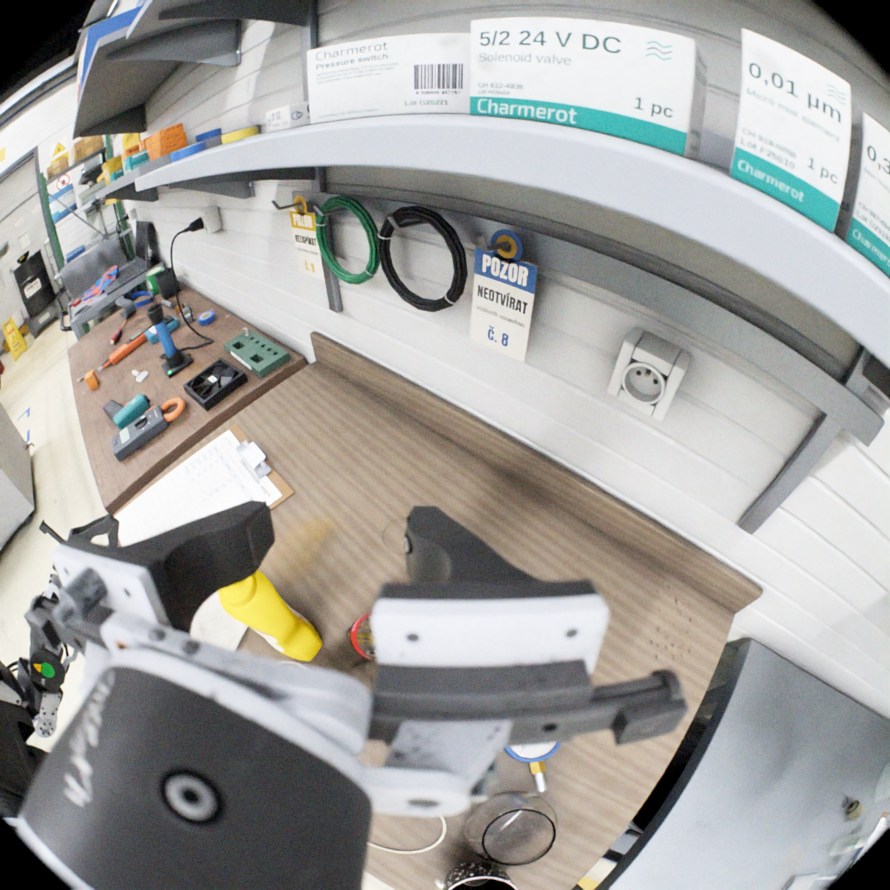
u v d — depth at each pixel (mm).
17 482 1307
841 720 302
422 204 418
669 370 329
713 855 221
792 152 70
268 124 257
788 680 398
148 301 1141
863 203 67
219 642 432
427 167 115
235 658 52
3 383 2528
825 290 59
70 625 64
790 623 405
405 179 423
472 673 67
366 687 421
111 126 617
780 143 71
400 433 693
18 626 984
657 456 444
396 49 169
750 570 424
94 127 555
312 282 693
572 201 325
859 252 84
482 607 68
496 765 68
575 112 140
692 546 468
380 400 748
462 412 627
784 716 357
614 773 336
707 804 296
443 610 67
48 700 243
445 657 69
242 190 610
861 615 293
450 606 68
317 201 514
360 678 428
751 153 84
